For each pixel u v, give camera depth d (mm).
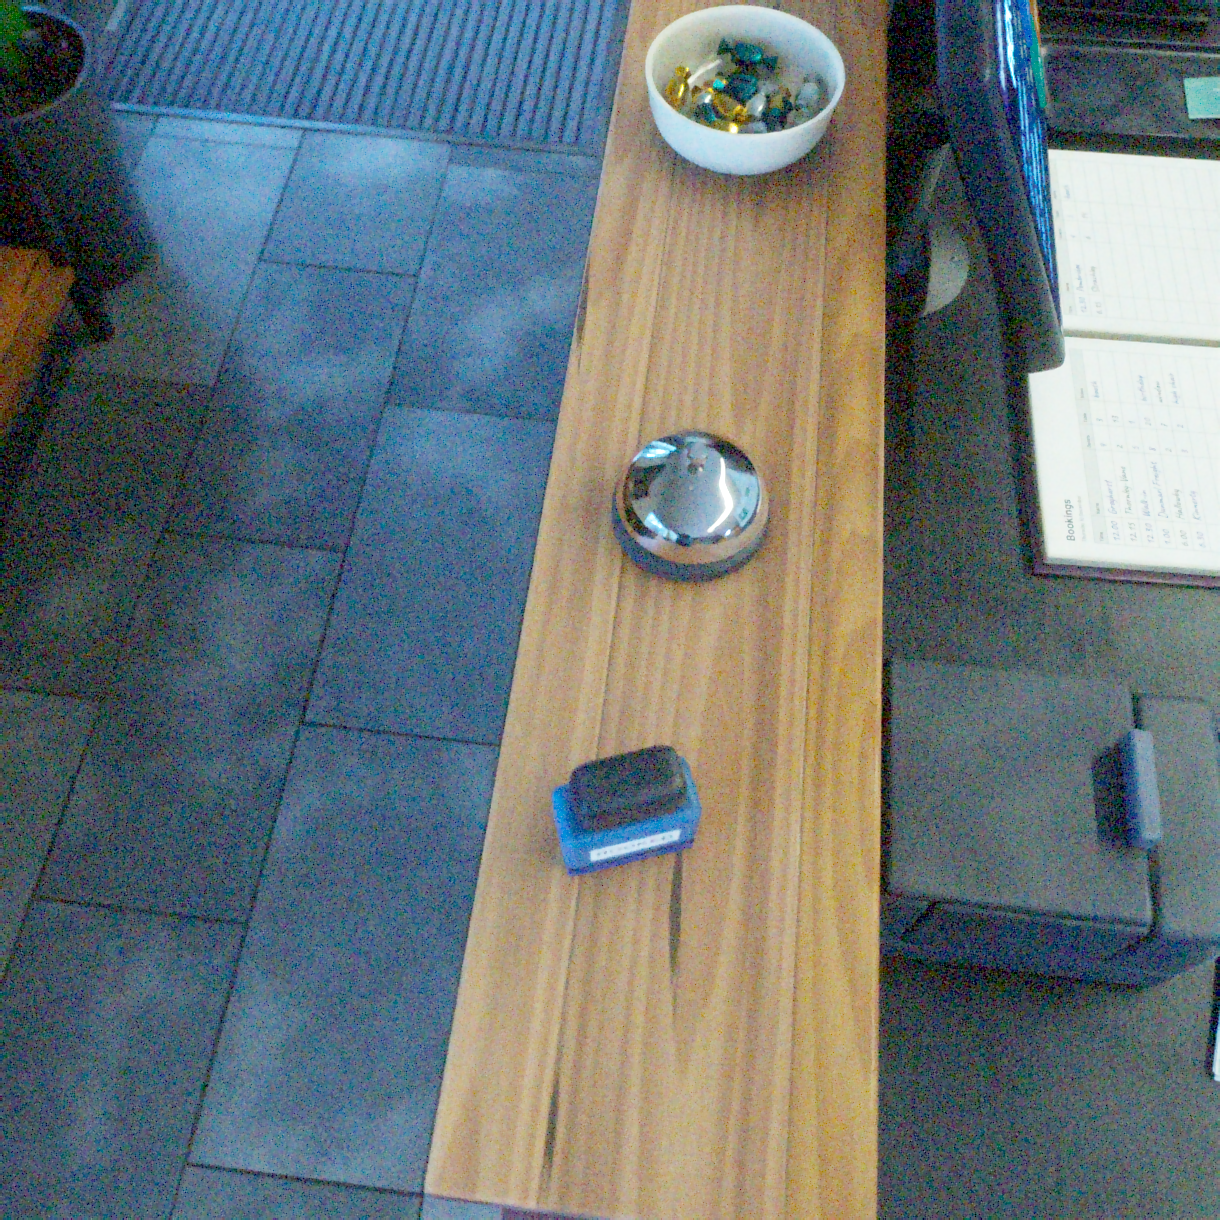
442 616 1850
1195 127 1050
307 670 1802
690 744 573
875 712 583
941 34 650
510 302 2163
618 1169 483
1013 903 589
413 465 1986
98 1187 1460
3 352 1851
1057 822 609
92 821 1683
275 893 1637
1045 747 629
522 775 564
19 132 1813
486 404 2051
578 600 610
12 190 1805
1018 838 605
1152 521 834
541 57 2481
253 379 2069
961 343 932
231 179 2304
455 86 2433
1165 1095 668
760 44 775
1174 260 956
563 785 510
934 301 942
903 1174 647
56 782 1710
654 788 480
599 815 478
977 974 699
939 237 972
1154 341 925
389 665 1808
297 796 1704
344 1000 1571
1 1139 1484
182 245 2217
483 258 2213
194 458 1987
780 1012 514
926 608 817
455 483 1970
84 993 1570
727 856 547
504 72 2456
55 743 1739
